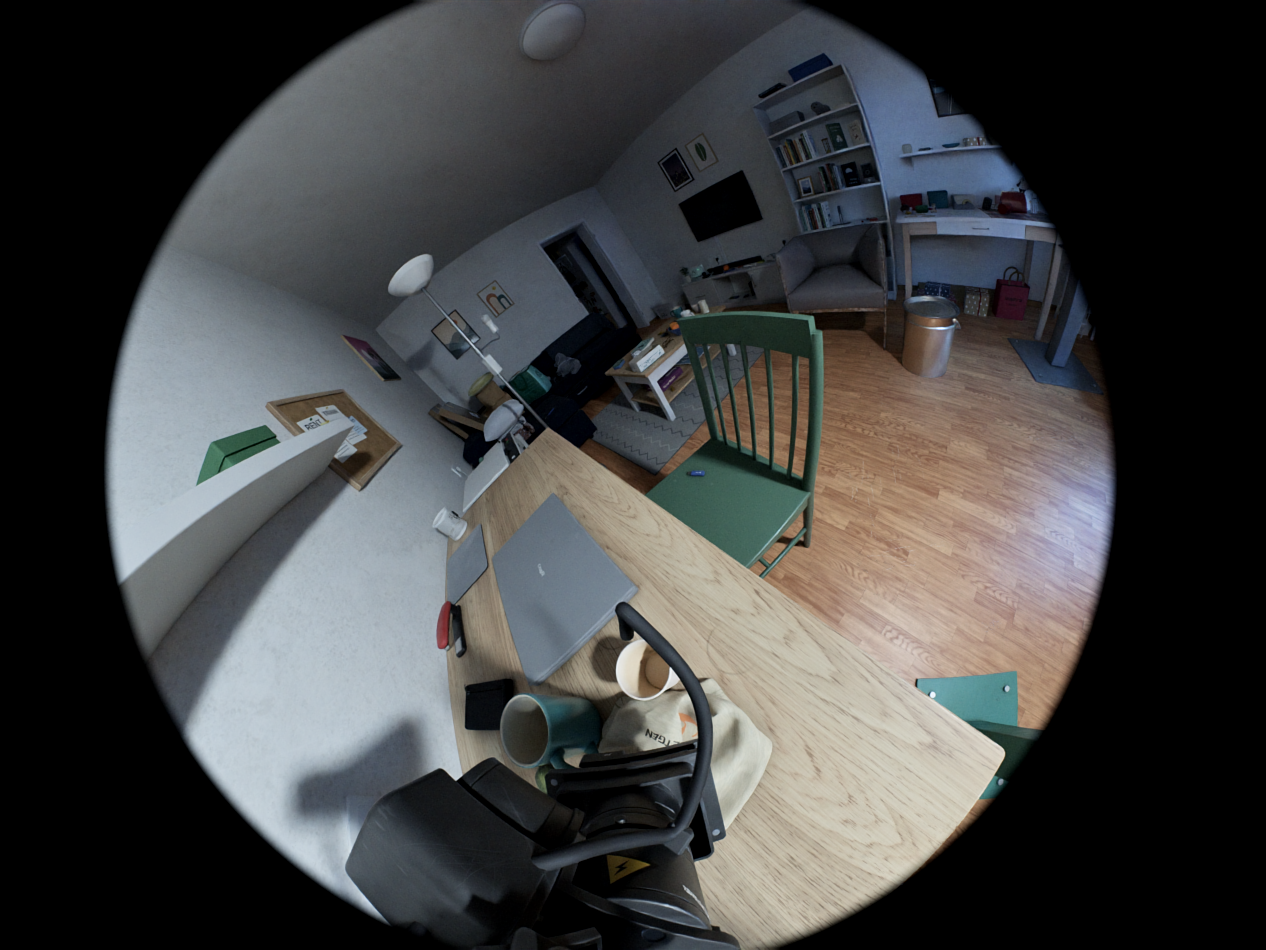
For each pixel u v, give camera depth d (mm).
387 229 971
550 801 50
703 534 637
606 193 2544
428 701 310
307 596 251
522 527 551
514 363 3114
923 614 387
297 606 220
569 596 356
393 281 779
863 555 636
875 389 943
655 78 645
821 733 113
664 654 83
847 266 987
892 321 1067
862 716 101
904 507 607
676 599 291
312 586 273
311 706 132
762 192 1429
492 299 2641
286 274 536
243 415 259
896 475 685
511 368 3119
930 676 270
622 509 450
